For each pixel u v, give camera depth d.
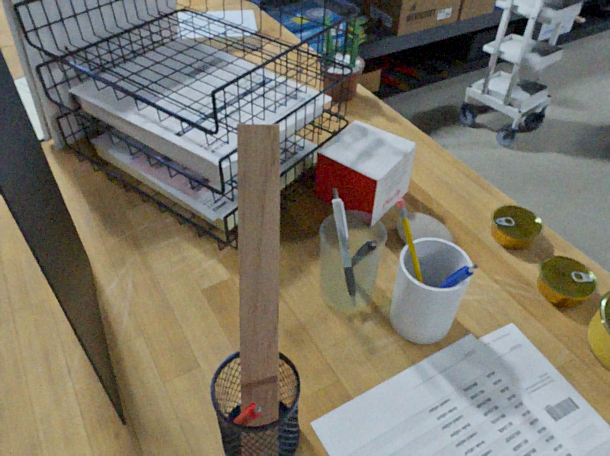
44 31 0.686
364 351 0.562
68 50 0.712
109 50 0.765
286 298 0.613
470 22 2.749
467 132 2.611
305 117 0.647
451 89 2.932
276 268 0.420
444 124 2.661
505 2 2.287
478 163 2.419
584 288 0.602
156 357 0.552
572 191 2.281
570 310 0.609
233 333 0.576
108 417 0.502
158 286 0.623
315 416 0.507
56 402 0.512
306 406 0.515
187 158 0.630
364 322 0.590
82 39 0.720
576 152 2.501
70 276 0.445
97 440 0.486
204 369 0.542
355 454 0.479
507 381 0.538
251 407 0.380
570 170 2.394
